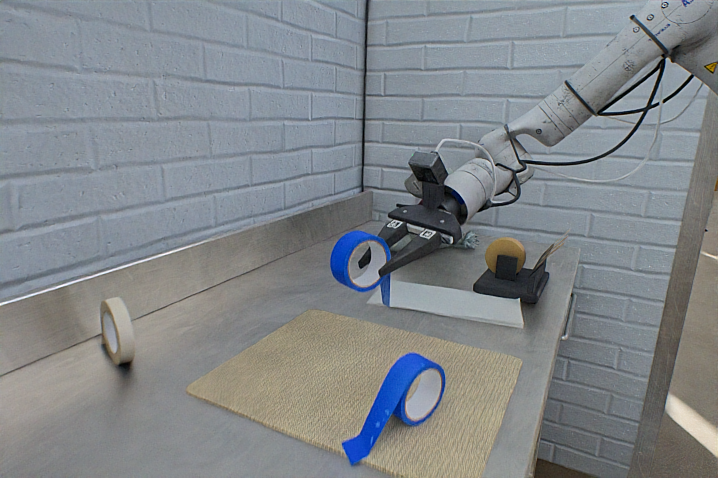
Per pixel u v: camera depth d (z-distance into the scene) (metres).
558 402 1.494
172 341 0.727
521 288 0.925
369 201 1.547
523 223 1.420
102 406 0.564
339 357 0.685
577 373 1.446
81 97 0.740
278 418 0.546
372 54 1.520
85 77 0.741
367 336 0.752
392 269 0.619
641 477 1.424
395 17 1.459
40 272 0.722
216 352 0.697
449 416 0.557
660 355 1.325
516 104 1.354
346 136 1.508
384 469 0.471
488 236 1.406
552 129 0.738
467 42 1.378
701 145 1.173
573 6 1.235
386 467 0.474
